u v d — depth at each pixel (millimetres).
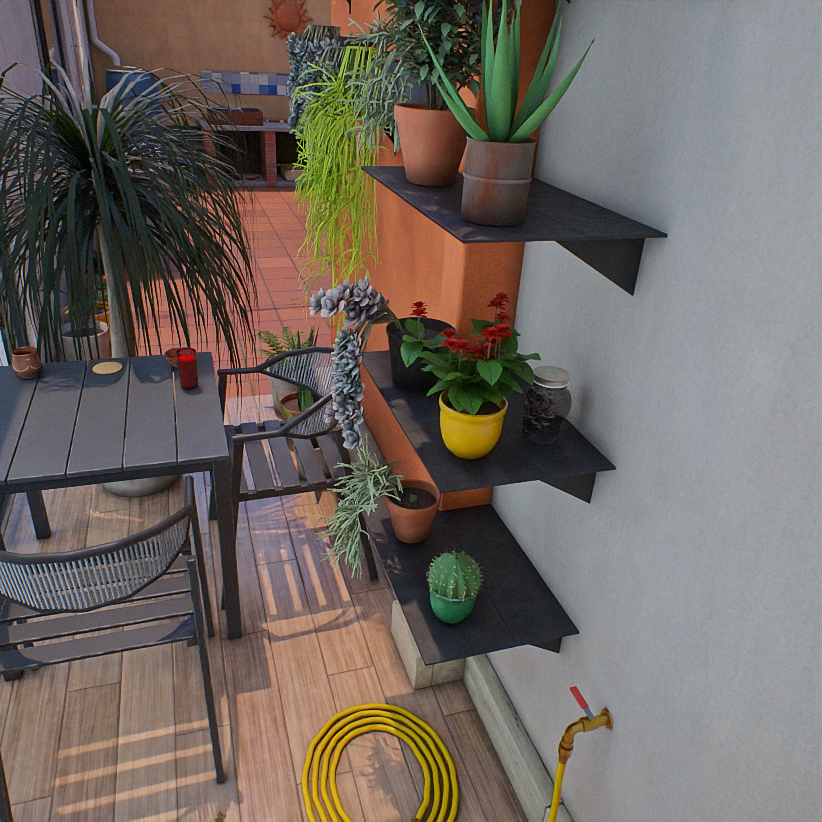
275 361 2589
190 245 2431
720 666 1141
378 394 3073
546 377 1375
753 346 1010
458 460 1362
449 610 1523
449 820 1799
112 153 2406
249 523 2848
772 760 1052
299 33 8581
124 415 2151
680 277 1143
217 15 8256
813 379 918
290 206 7885
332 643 2316
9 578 1550
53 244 2299
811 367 919
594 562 1483
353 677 2199
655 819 1359
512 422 1509
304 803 1834
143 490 2952
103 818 1771
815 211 891
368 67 1983
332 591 2530
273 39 8542
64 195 2361
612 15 1248
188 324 4671
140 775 1877
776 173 943
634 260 1234
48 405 2180
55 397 2227
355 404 1576
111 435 2044
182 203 2361
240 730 2012
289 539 2773
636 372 1281
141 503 2926
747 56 970
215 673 2184
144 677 2156
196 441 2041
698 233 1094
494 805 1857
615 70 1255
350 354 1526
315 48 2472
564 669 1659
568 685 1647
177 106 8561
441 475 1312
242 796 1841
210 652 2255
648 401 1255
